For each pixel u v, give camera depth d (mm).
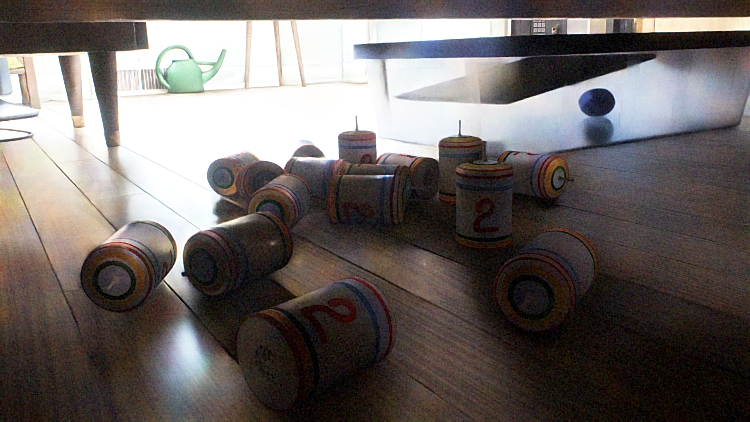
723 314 336
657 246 451
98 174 810
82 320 356
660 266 410
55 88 2477
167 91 2645
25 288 410
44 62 2453
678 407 252
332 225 534
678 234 477
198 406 264
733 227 490
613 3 1438
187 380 286
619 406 254
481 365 291
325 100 1935
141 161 904
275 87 2796
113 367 300
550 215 543
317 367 248
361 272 418
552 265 308
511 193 453
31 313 368
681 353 296
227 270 370
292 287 397
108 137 1055
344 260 444
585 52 791
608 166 748
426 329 330
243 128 1266
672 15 1551
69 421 257
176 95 2452
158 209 612
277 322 247
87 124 1450
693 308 345
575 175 704
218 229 379
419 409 257
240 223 393
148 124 1404
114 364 303
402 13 1160
